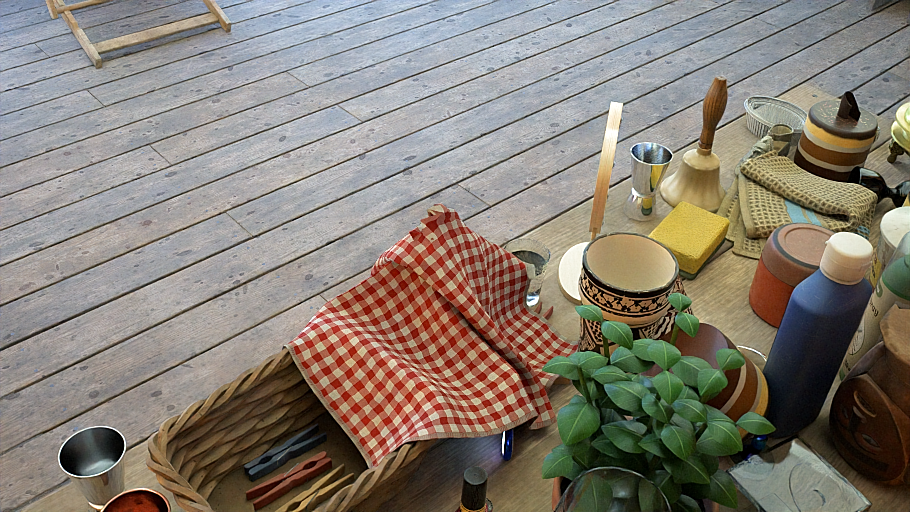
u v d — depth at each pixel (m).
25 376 1.991
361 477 0.647
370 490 0.646
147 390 1.977
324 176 2.663
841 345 0.746
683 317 0.591
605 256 0.834
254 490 0.715
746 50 3.475
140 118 2.877
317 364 0.746
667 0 3.825
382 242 2.429
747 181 1.076
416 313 0.782
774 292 0.897
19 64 3.129
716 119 1.024
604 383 0.577
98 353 2.068
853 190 1.036
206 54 3.245
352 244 2.416
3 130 2.787
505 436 0.753
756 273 0.927
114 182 2.593
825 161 1.120
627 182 1.117
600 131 2.940
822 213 1.025
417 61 3.272
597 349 0.823
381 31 3.458
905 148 1.127
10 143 2.731
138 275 2.277
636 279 0.845
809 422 0.809
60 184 2.574
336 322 0.771
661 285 0.822
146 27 3.400
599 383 0.586
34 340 2.080
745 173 1.076
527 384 0.788
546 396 0.789
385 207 2.554
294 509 0.713
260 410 0.741
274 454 0.744
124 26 3.399
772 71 3.344
